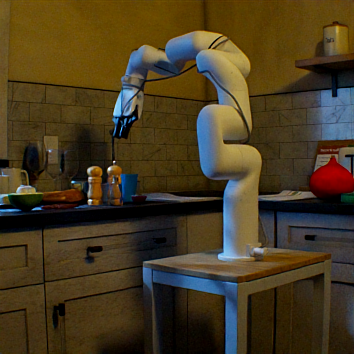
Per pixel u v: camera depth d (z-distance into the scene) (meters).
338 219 1.791
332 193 1.863
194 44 1.640
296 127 2.591
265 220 1.997
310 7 2.522
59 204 1.782
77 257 1.651
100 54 2.477
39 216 1.523
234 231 1.502
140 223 1.822
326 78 2.480
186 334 1.980
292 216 1.916
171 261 1.510
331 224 1.809
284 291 1.940
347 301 1.773
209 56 1.542
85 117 2.411
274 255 1.577
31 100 2.215
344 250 1.776
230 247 1.510
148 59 1.847
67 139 2.344
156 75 2.725
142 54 1.839
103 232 1.713
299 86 2.582
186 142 2.866
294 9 2.585
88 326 1.676
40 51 2.251
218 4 2.910
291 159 2.614
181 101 2.840
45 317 1.558
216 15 2.922
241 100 1.519
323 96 2.486
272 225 1.976
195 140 2.915
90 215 1.649
